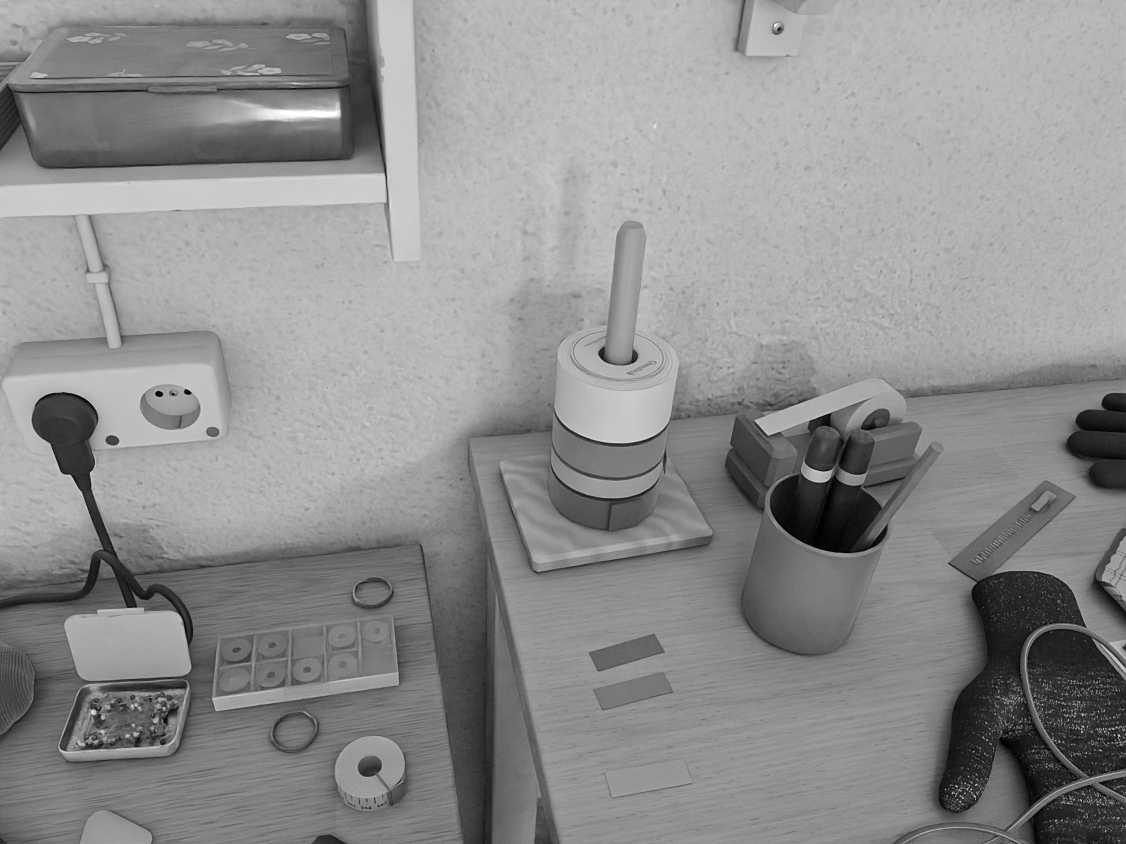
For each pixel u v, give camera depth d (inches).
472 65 21.86
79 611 27.03
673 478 26.00
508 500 25.67
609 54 22.42
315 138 17.09
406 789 22.98
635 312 21.53
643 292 26.92
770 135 24.71
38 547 27.72
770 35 22.29
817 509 20.71
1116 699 19.78
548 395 28.48
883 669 21.50
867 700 20.75
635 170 24.47
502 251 25.07
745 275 27.35
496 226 24.58
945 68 24.63
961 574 24.24
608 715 20.05
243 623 27.02
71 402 22.67
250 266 23.73
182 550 29.04
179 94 16.09
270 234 23.32
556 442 23.50
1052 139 26.79
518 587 23.00
